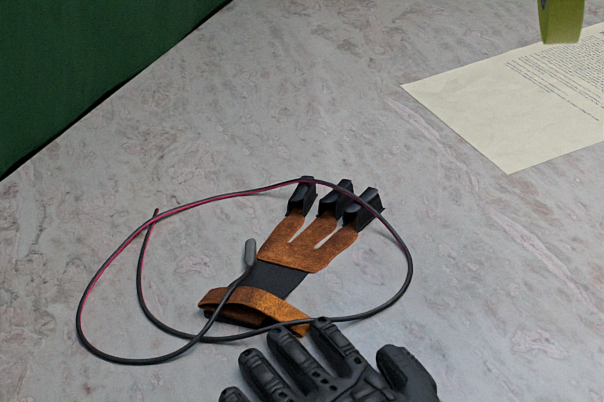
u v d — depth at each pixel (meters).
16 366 0.741
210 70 1.170
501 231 0.800
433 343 0.695
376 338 0.709
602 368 0.650
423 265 0.776
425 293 0.745
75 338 0.760
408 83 1.059
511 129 0.942
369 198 0.842
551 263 0.754
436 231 0.814
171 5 1.244
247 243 0.826
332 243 0.818
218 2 1.358
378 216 0.821
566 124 0.935
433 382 0.639
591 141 0.901
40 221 0.922
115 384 0.707
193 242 0.853
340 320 0.723
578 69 1.031
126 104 1.121
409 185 0.882
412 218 0.836
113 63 1.161
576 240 0.775
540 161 0.884
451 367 0.671
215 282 0.797
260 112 1.053
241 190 0.917
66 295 0.811
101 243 0.873
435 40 1.151
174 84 1.150
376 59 1.128
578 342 0.674
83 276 0.832
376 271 0.778
